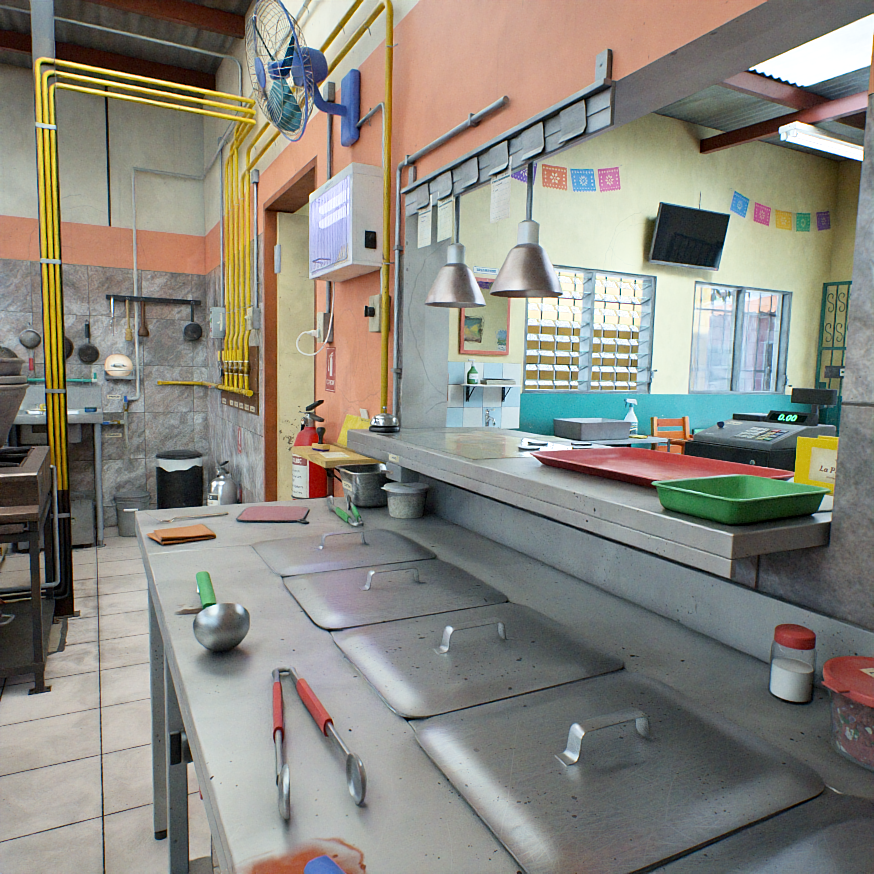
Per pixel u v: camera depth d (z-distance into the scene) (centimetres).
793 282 585.4
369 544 139.7
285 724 71.0
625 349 694.2
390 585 113.7
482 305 180.5
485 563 131.8
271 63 208.4
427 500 178.8
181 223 517.6
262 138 342.5
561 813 56.1
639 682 80.3
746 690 81.2
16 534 245.3
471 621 90.5
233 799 58.6
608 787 59.8
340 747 63.5
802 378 604.4
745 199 545.2
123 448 509.4
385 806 58.2
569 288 653.8
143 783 201.3
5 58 450.2
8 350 464.9
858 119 467.5
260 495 369.3
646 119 492.5
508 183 141.4
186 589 112.6
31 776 203.4
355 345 229.8
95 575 394.8
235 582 116.8
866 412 78.4
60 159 477.1
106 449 504.5
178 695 84.7
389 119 191.5
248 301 368.2
